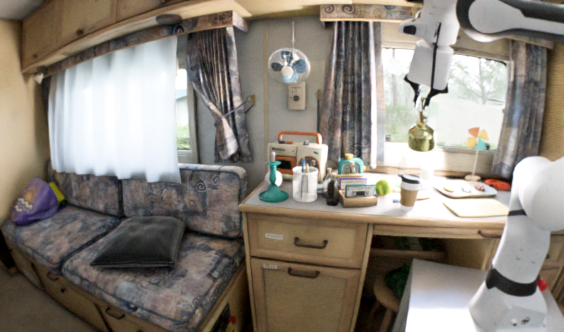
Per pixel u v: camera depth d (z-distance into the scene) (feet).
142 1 2.816
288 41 3.489
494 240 2.093
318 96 3.624
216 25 3.059
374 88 3.076
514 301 1.204
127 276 2.789
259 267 2.808
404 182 2.270
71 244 3.323
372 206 2.486
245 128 3.887
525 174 1.187
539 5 0.732
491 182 2.942
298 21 3.368
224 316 2.944
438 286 1.887
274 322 3.089
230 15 2.980
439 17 1.298
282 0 2.705
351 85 3.241
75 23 3.166
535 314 1.142
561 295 1.981
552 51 2.200
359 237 2.421
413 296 1.815
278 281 2.841
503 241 1.352
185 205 3.856
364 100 3.199
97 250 3.277
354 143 3.483
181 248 3.537
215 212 3.757
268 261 2.753
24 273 3.726
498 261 1.365
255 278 2.873
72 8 3.098
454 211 2.213
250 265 2.836
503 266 1.302
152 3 2.770
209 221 3.793
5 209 3.757
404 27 1.520
